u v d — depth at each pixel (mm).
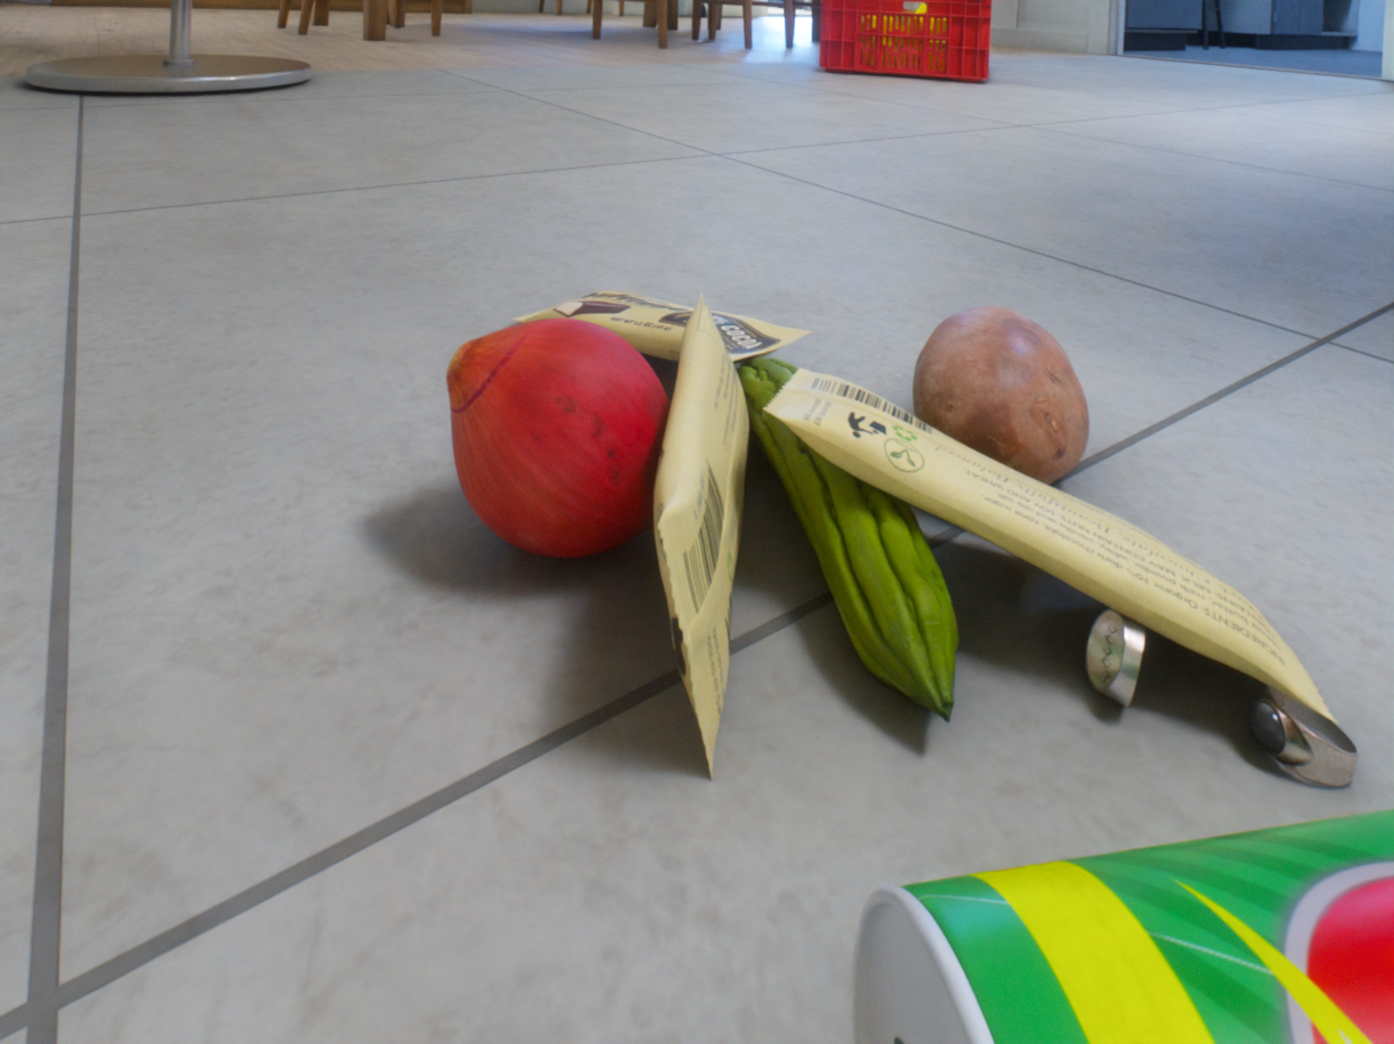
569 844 190
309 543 287
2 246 570
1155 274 618
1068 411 318
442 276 548
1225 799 208
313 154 899
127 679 229
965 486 258
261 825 192
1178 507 329
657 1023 158
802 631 257
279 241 605
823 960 170
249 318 469
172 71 1325
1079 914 118
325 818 194
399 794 200
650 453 277
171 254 568
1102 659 244
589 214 711
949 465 267
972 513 251
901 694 235
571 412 267
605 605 264
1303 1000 108
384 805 197
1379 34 5273
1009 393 313
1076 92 1903
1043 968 110
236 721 218
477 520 302
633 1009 160
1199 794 209
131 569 271
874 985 134
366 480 323
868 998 136
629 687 233
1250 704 237
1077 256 653
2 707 219
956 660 248
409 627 252
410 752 211
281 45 2208
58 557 275
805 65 2298
